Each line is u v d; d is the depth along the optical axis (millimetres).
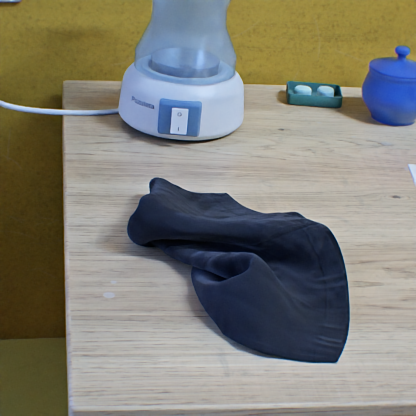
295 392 859
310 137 1337
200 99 1270
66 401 1342
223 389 856
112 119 1344
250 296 920
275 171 1238
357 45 1508
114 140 1286
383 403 855
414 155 1310
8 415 1307
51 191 1545
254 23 1477
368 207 1171
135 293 978
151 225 1022
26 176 1531
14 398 1339
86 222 1095
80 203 1132
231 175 1220
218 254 986
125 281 996
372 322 961
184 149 1276
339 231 1116
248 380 870
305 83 1468
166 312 953
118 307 955
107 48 1467
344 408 851
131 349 898
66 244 1052
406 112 1370
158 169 1221
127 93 1301
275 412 844
